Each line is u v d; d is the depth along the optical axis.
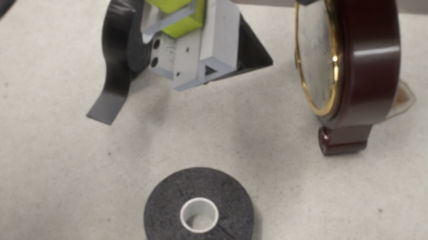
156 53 0.368
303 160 0.533
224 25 0.362
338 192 0.516
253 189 0.517
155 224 0.472
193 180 0.493
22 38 0.609
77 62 0.593
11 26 0.617
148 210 0.478
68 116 0.558
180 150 0.538
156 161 0.532
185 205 0.481
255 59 0.397
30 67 0.589
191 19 0.356
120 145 0.541
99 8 0.632
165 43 0.371
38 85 0.577
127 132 0.548
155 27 0.363
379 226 0.500
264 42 0.608
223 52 0.355
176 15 0.350
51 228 0.497
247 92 0.574
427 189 0.519
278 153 0.537
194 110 0.562
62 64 0.591
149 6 0.371
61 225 0.499
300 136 0.547
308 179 0.523
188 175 0.495
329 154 0.537
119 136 0.546
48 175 0.524
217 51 0.352
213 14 0.359
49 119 0.556
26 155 0.535
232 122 0.555
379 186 0.520
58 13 0.628
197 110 0.562
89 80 0.581
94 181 0.521
